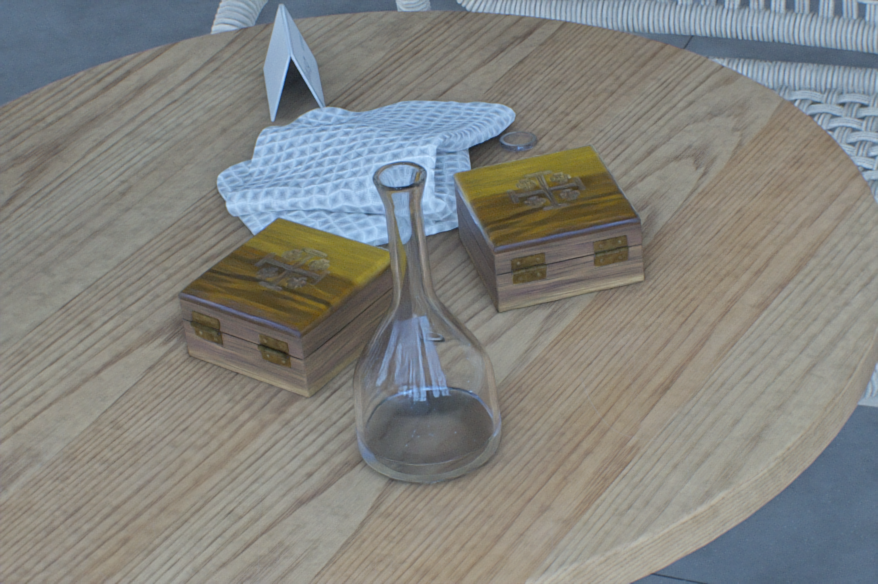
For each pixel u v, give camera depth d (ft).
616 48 4.810
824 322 3.927
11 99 10.205
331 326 3.876
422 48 4.889
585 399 3.809
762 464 3.625
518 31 4.913
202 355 3.992
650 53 4.778
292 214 4.319
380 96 4.731
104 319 4.140
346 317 3.904
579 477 3.641
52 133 4.731
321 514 3.624
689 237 4.186
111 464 3.781
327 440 3.782
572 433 3.737
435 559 3.508
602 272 4.045
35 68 10.431
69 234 4.394
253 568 3.530
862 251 4.096
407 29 4.968
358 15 5.045
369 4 10.650
